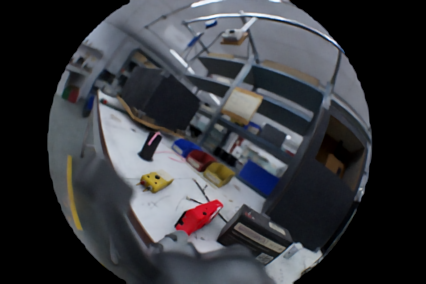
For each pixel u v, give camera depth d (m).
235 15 0.665
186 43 2.000
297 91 1.004
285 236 0.187
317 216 0.313
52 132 0.546
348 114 0.595
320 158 0.550
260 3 0.532
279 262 0.193
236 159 1.227
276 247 0.178
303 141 0.560
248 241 0.201
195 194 0.388
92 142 1.309
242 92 1.069
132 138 0.483
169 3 0.872
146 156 0.393
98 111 0.484
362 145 0.257
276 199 0.420
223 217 0.327
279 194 0.420
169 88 0.664
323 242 0.238
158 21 1.419
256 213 0.249
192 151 0.665
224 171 0.720
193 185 0.441
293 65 1.160
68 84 1.410
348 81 0.561
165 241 0.109
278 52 1.130
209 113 1.205
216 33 1.380
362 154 0.255
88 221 0.463
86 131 0.899
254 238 0.198
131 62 2.780
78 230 0.283
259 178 0.898
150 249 0.082
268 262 0.173
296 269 0.146
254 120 4.705
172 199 0.295
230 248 0.057
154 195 0.266
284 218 0.383
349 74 0.461
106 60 2.166
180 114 0.834
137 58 2.551
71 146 0.864
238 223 0.214
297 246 0.222
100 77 1.579
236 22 0.999
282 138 0.914
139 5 0.823
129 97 0.738
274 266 0.175
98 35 1.314
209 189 0.486
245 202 0.553
